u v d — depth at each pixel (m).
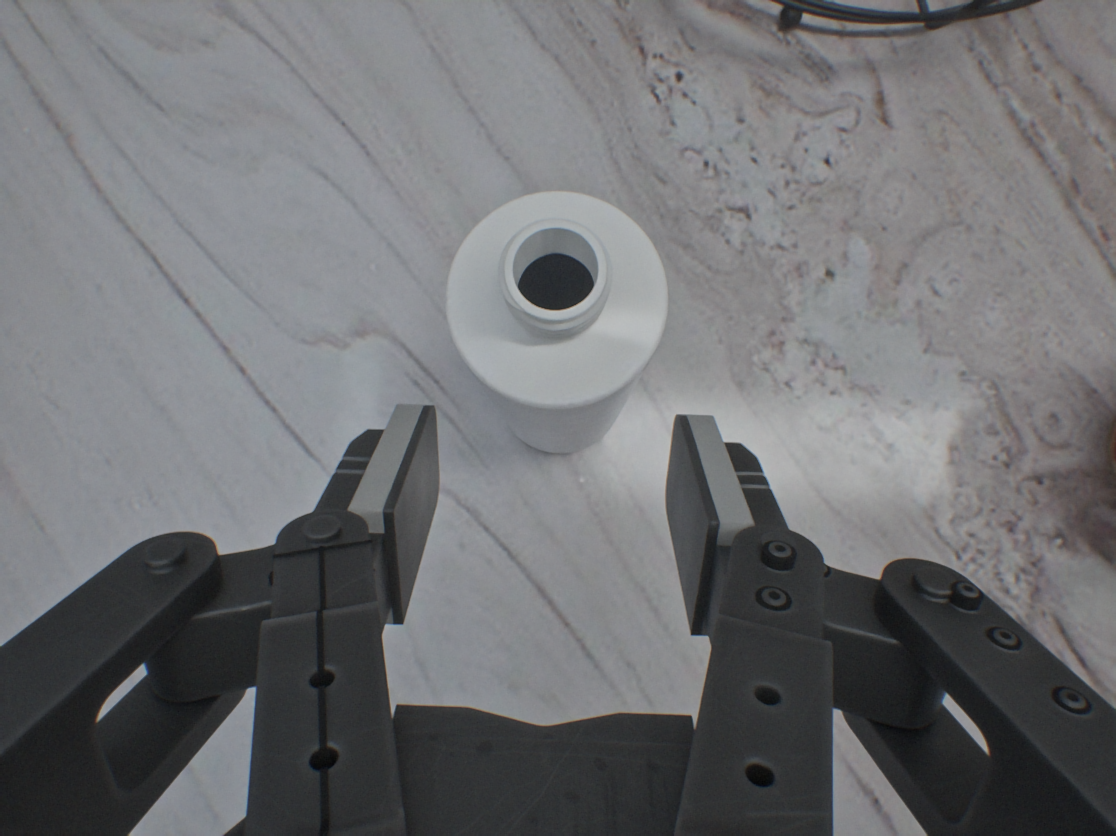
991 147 0.319
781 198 0.317
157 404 0.310
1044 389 0.306
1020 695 0.077
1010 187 0.317
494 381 0.166
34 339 0.314
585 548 0.300
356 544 0.096
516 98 0.325
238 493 0.305
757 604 0.088
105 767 0.080
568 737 0.073
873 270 0.313
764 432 0.305
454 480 0.304
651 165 0.320
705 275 0.314
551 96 0.324
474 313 0.166
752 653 0.074
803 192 0.318
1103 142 0.319
